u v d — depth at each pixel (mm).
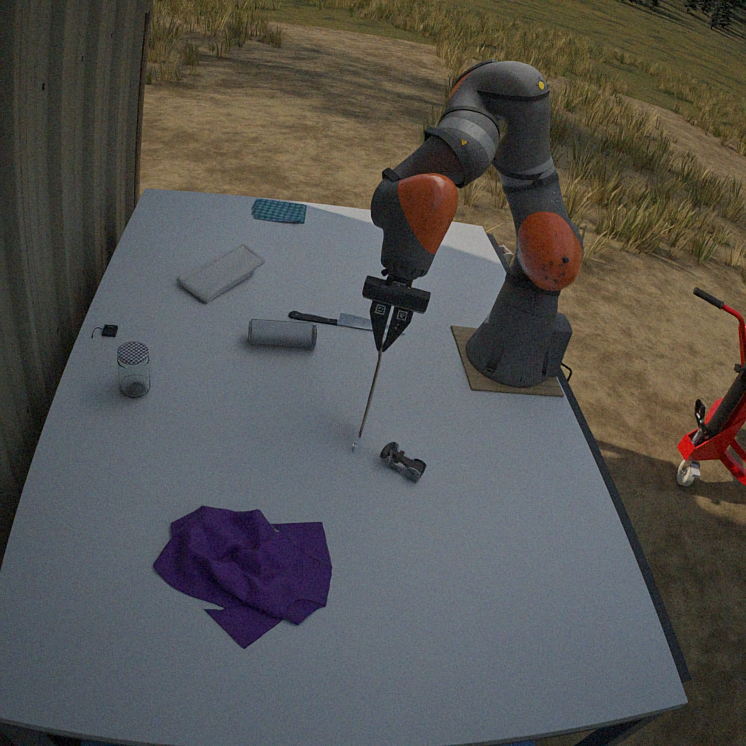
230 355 1559
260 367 1547
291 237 2081
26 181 1180
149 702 860
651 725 1751
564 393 1709
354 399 1525
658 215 5452
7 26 850
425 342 1763
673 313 4092
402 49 9711
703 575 2317
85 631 925
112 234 2117
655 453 2881
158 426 1328
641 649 1100
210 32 8578
